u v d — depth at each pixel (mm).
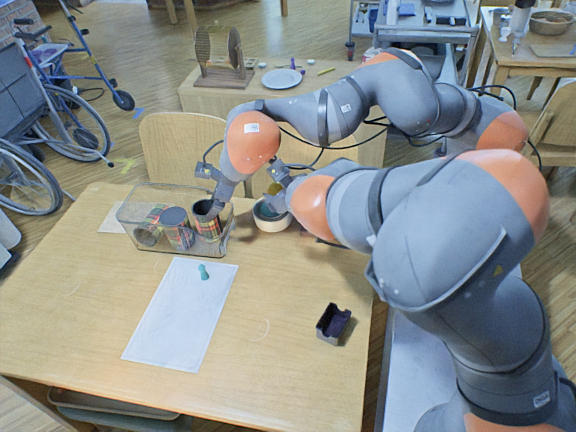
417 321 439
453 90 1037
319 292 1141
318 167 1598
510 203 398
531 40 2241
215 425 1594
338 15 4664
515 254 405
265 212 1288
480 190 403
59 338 1077
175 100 3442
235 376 982
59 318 1121
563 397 614
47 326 1105
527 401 538
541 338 502
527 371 512
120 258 1264
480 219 391
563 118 1782
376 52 1874
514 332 475
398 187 540
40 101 2412
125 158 2884
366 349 1015
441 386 1055
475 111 1079
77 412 1320
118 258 1265
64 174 2786
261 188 1688
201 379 981
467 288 396
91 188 1513
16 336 1087
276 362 1002
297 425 897
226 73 1966
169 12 4615
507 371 512
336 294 1133
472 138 1133
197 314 1108
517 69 2148
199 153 1679
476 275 390
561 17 2450
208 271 1210
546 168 2591
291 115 985
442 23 2153
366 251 601
